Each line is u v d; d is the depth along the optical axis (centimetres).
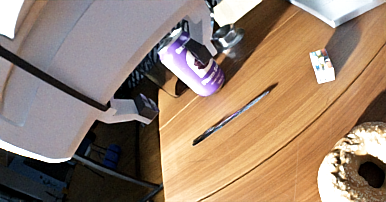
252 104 20.0
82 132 7.8
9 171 280.0
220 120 23.1
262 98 19.8
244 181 15.2
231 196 15.0
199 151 22.1
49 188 375.8
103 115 8.9
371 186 6.6
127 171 185.7
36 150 6.1
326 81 14.8
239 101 22.7
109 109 8.9
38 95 5.0
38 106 5.2
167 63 22.6
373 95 10.2
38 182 351.9
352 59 13.5
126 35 6.3
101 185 221.3
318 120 13.5
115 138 300.2
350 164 8.0
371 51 11.9
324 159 10.3
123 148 238.4
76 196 303.4
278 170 13.6
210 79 24.9
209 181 18.0
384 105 9.1
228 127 21.2
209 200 16.3
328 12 18.0
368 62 11.9
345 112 11.8
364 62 12.2
